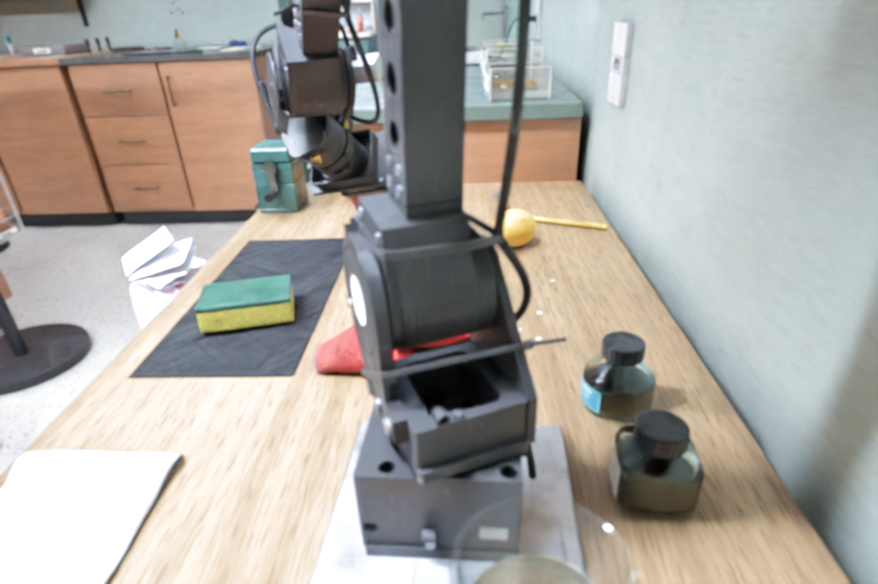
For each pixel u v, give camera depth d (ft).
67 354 6.345
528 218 2.519
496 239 0.981
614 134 2.972
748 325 1.592
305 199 3.295
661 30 2.251
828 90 1.229
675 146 2.120
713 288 1.813
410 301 0.955
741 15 1.606
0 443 5.217
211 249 9.309
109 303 7.689
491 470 1.025
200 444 1.488
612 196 3.030
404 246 0.926
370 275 0.942
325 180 2.291
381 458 1.062
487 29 10.279
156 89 9.190
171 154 9.709
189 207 10.177
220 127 9.453
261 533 1.227
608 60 3.072
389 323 0.955
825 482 1.259
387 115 0.916
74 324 6.962
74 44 9.962
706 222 1.859
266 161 2.990
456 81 0.843
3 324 6.145
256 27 10.402
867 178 1.114
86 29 10.523
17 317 7.423
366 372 1.071
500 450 1.027
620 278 2.273
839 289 1.203
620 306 2.068
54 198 10.182
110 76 9.117
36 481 1.358
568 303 2.102
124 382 1.753
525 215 2.520
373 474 1.027
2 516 1.273
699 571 1.109
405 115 0.841
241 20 10.353
